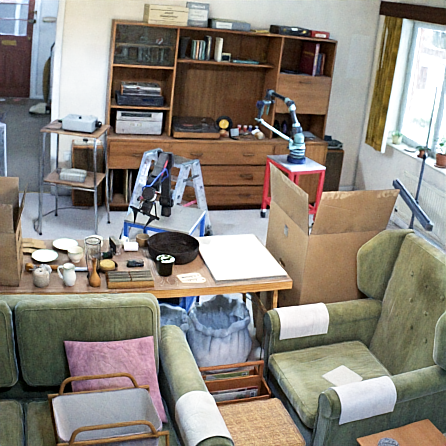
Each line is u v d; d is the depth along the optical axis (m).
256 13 5.558
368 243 2.783
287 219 2.975
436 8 4.862
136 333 2.111
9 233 2.147
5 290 2.153
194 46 5.186
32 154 6.126
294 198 2.846
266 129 5.626
